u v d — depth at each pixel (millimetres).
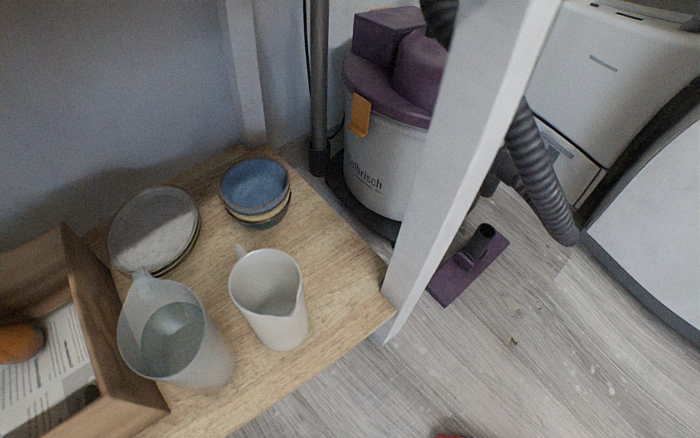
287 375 413
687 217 492
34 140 389
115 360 302
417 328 665
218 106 621
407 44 446
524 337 655
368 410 565
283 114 759
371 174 639
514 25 144
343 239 542
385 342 621
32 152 396
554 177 288
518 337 655
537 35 157
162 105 527
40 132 388
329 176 792
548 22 154
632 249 615
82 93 398
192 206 518
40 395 341
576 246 806
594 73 604
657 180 506
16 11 303
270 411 552
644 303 698
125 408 272
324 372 605
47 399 339
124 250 472
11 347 333
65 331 395
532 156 274
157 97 507
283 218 529
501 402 572
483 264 734
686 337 645
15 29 310
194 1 423
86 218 546
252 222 485
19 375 353
